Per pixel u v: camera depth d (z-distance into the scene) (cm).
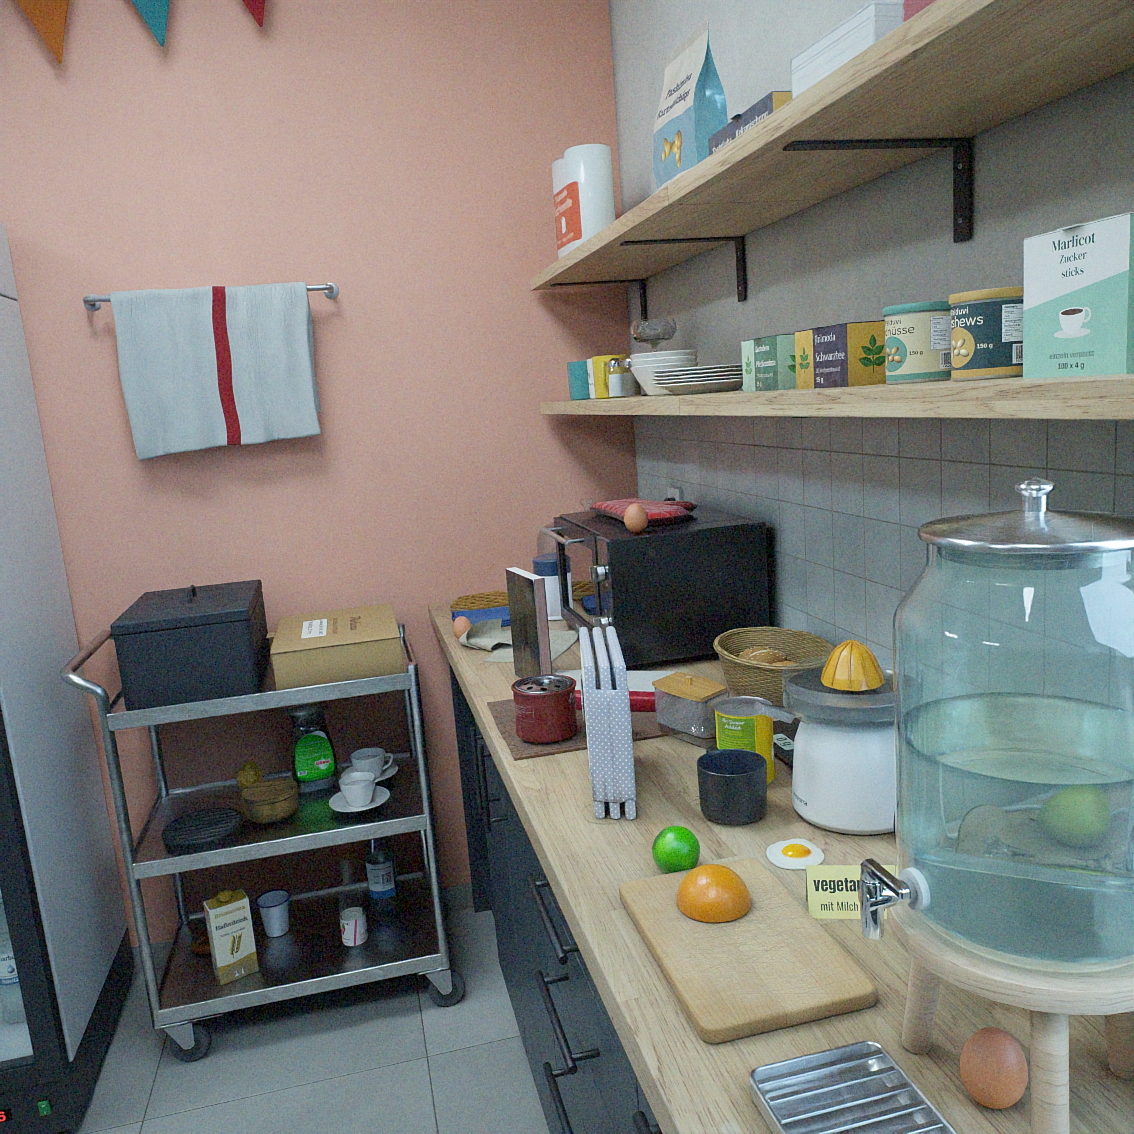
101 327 228.4
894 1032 76.7
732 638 172.7
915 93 96.0
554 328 253.6
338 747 257.9
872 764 107.3
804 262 161.0
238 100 227.6
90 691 196.8
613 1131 111.9
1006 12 75.6
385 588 254.1
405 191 239.5
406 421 248.5
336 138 233.9
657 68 216.1
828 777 109.2
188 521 239.9
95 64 219.5
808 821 112.9
